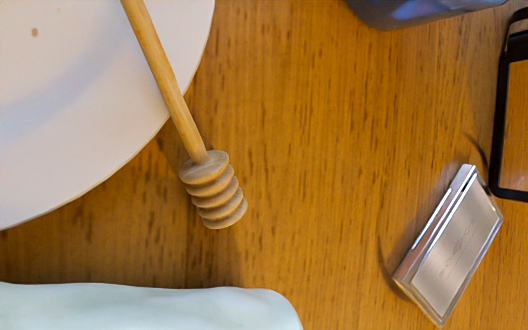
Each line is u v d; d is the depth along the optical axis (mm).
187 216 133
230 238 142
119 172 121
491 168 219
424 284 186
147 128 107
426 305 189
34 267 111
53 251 113
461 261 201
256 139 144
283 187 151
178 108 105
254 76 141
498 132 216
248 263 146
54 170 97
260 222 148
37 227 111
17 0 98
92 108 102
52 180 97
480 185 203
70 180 99
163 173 128
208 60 132
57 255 114
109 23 108
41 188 96
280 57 146
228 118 138
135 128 106
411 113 184
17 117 98
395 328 191
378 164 176
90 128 102
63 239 114
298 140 153
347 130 165
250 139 143
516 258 246
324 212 162
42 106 100
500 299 240
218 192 116
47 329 80
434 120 193
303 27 150
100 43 107
